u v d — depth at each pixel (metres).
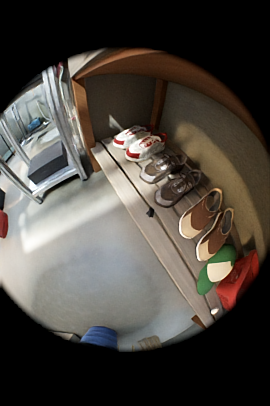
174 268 0.305
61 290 0.388
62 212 0.609
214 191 0.376
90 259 0.504
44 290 0.353
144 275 0.473
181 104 0.361
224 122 0.216
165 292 0.417
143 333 0.239
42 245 0.505
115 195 0.665
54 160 0.483
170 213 0.394
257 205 0.192
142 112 0.569
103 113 0.465
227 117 0.180
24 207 0.605
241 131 0.153
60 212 0.608
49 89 0.126
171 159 0.397
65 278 0.434
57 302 0.329
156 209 0.400
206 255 0.269
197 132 0.408
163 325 0.271
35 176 0.473
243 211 0.303
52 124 1.219
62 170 0.563
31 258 0.446
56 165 0.520
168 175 0.474
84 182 0.702
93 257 0.510
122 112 0.513
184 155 0.421
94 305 0.370
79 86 0.200
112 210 0.625
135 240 0.557
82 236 0.556
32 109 0.921
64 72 0.138
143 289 0.435
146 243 0.550
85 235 0.559
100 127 0.544
